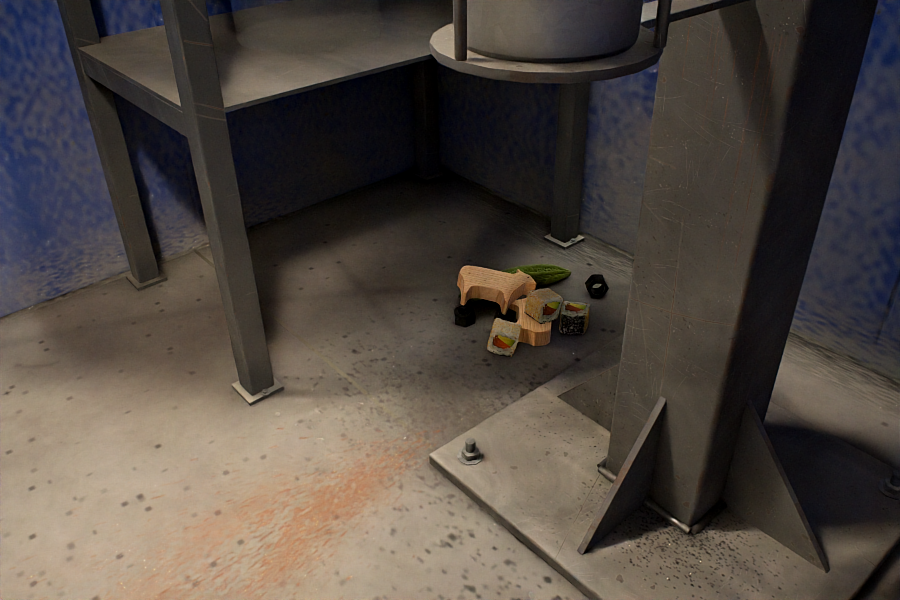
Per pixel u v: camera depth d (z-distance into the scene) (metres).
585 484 0.849
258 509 0.848
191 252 1.335
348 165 1.489
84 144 1.145
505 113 1.397
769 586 0.733
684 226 0.654
